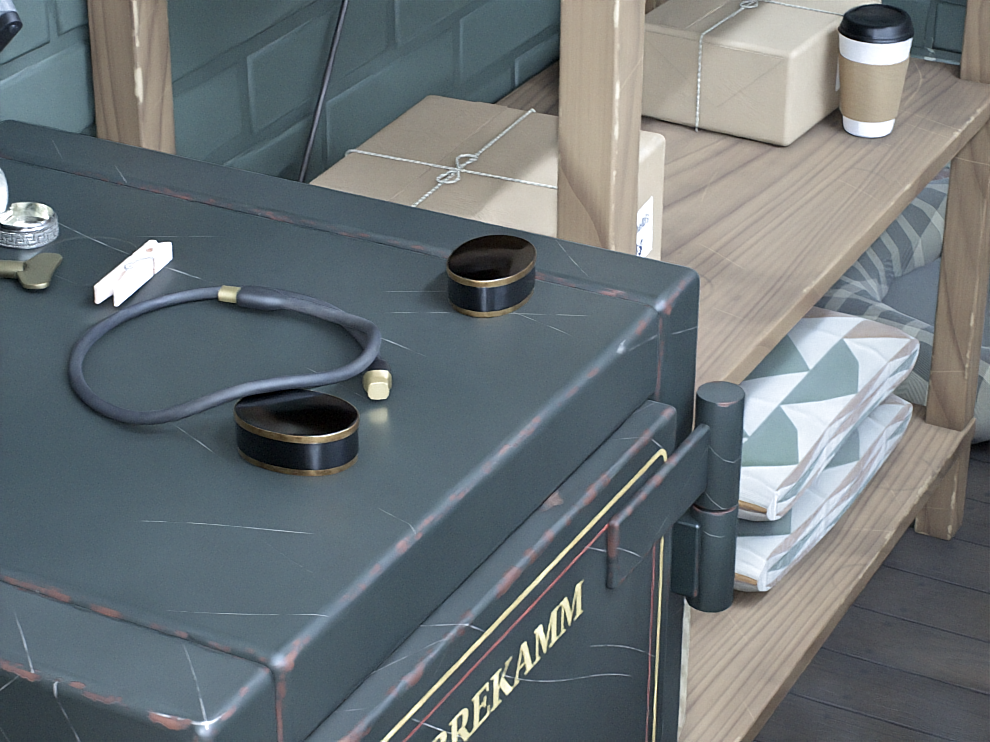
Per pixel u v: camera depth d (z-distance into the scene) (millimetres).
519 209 1692
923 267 2952
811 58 2129
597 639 1306
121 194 1448
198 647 1022
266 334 1283
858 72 2124
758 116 2134
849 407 2244
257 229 1403
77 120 1670
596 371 1256
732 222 1995
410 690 1105
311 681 1041
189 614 1044
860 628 2365
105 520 1113
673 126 2183
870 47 2108
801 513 2195
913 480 2361
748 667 2076
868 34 2105
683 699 1983
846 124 2164
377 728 1082
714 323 1828
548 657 1248
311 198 1443
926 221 2961
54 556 1085
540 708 1253
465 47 2172
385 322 1296
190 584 1065
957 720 2230
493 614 1171
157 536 1101
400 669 1110
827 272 1916
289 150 1932
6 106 1595
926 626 2368
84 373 1242
